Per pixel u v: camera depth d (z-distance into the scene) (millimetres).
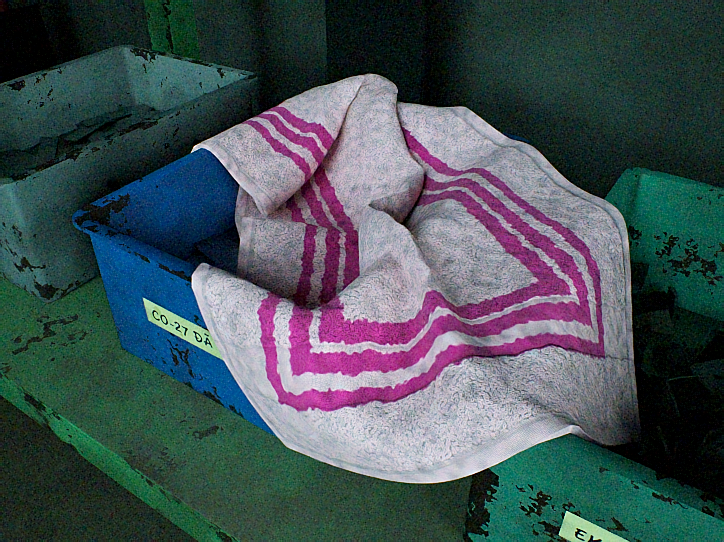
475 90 921
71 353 540
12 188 525
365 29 840
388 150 594
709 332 479
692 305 551
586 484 310
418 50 812
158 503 452
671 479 281
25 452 651
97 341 552
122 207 497
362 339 365
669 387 433
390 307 383
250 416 470
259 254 540
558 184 505
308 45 1050
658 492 276
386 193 592
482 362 329
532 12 821
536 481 330
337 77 904
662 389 439
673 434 433
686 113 774
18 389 515
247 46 1126
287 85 1117
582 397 351
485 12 856
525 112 894
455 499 423
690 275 539
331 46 884
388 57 842
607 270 427
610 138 843
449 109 608
